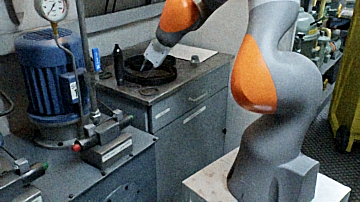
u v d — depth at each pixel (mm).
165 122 1490
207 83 1708
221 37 1901
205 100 1744
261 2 878
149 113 1399
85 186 1072
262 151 922
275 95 825
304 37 2270
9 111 1003
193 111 1670
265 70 826
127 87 1457
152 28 1918
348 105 2422
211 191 1037
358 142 2412
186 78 1548
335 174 2239
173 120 1554
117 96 1461
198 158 1861
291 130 895
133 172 1263
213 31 1920
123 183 1232
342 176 2221
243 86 845
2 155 1229
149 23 1886
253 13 897
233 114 2048
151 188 1398
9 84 1326
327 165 2325
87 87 1184
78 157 1212
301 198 930
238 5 1766
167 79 1486
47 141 1278
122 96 1439
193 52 1883
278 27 855
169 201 1722
